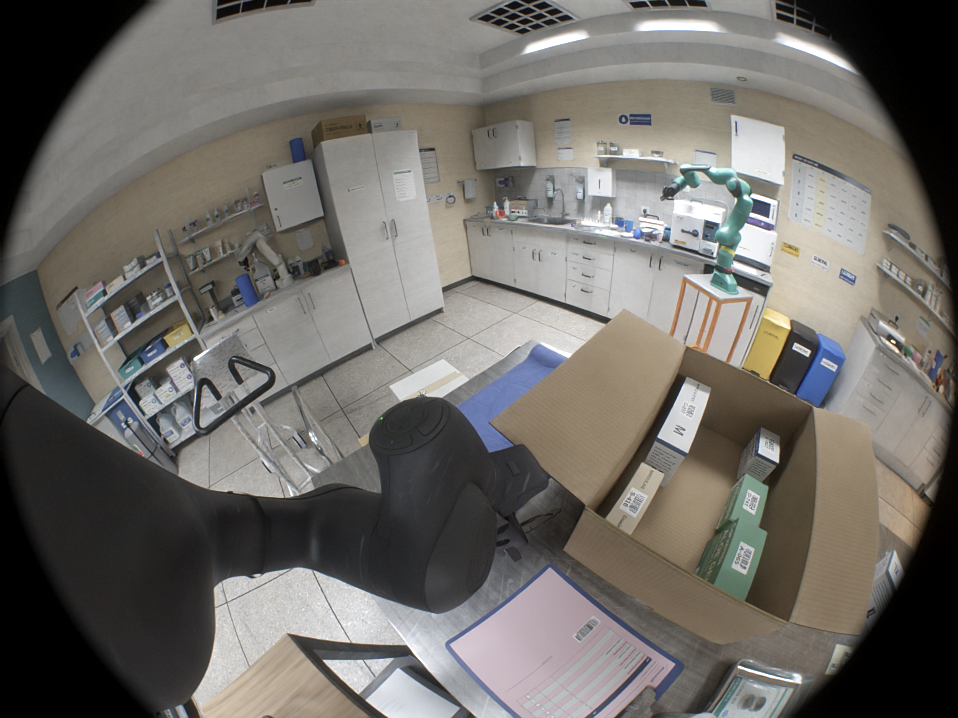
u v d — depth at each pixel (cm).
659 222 201.4
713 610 17.2
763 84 63.3
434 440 19.4
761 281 130.6
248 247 174.8
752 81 68.8
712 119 127.1
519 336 266.5
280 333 206.9
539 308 309.2
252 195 184.9
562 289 288.8
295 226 226.1
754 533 24.4
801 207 103.7
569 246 256.5
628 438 36.9
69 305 71.6
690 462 48.9
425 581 15.0
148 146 72.9
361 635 81.8
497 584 37.8
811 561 11.7
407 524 17.2
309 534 18.3
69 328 75.9
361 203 213.0
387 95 194.6
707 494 41.8
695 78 109.6
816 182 80.1
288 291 197.3
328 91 148.9
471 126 294.1
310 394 228.9
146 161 83.9
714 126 129.9
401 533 16.9
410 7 89.2
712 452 49.1
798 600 9.1
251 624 74.0
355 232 221.1
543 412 40.6
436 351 261.5
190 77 58.8
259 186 185.5
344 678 61.9
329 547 18.1
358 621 87.6
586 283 262.2
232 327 176.2
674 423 44.6
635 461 52.7
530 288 323.7
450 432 20.5
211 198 158.8
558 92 214.5
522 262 313.6
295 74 119.0
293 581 100.7
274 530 15.1
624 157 198.0
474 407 72.8
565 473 33.4
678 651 20.4
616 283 236.4
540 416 40.0
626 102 174.8
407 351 267.3
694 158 161.8
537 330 271.9
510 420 39.5
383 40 129.0
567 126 234.2
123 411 122.9
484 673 24.9
